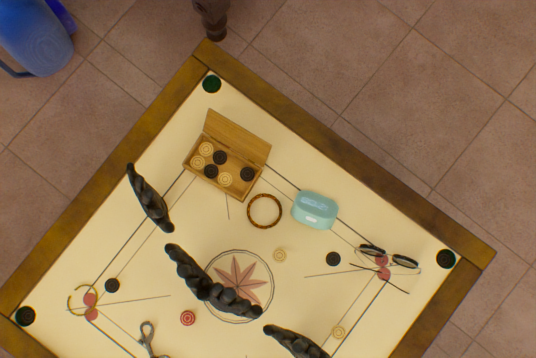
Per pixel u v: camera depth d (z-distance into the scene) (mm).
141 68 2364
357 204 1814
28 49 2105
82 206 1798
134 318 1778
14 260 2283
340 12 2387
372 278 1789
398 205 1797
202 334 1773
